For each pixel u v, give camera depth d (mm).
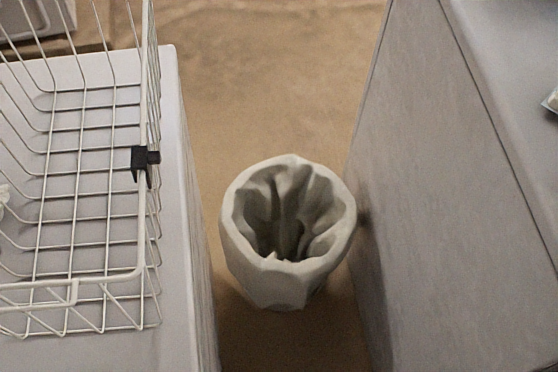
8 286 407
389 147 1024
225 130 1764
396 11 904
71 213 659
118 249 633
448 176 776
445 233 810
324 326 1436
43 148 709
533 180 566
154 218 650
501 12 679
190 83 1869
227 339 1434
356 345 1407
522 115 601
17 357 577
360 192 1273
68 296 601
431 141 823
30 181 685
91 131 718
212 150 1729
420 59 828
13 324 595
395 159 998
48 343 583
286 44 1933
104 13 1961
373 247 1215
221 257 1548
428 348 936
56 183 682
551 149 577
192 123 1785
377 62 1036
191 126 1780
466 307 765
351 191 1358
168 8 2057
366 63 1870
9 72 779
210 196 1647
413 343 1013
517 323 630
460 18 684
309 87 1832
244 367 1396
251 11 2024
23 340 586
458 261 775
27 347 582
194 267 714
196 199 981
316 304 1466
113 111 724
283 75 1864
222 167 1696
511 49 648
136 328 552
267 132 1751
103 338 582
